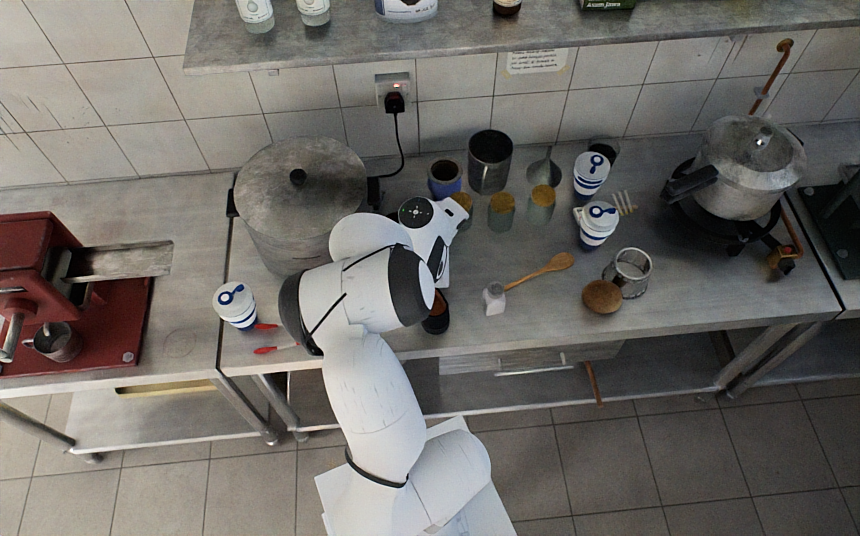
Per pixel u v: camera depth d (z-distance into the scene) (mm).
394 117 1550
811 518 1963
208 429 1933
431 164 1591
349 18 1195
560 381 2005
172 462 2075
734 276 1520
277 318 1472
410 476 891
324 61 1142
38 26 1285
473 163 1571
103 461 2080
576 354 1563
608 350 1560
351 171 1391
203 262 1558
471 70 1503
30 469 2068
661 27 1170
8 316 1264
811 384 2198
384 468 821
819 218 1596
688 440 2097
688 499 1997
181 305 1493
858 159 1716
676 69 1566
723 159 1390
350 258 835
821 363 2029
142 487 2034
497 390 1991
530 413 2152
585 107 1652
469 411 1958
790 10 1193
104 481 2045
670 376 2010
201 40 1165
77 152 1610
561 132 1728
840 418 2132
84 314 1467
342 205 1341
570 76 1551
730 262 1542
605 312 1430
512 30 1170
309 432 2124
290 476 2047
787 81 1641
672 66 1556
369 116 1602
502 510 1226
